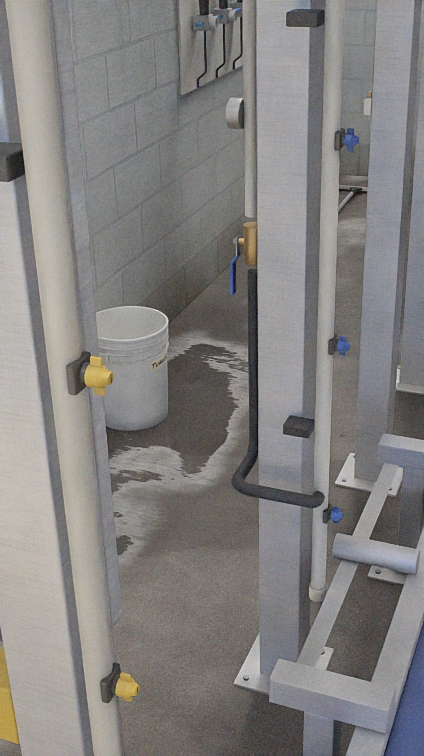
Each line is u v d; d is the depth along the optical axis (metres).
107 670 1.102
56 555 1.094
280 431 2.064
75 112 0.980
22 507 1.080
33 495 1.065
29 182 0.841
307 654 1.967
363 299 2.878
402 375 3.725
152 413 3.492
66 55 0.947
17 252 0.928
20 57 0.789
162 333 3.397
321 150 1.854
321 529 2.088
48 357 0.921
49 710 1.224
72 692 1.191
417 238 3.463
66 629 1.144
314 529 2.095
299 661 1.951
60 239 0.863
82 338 1.066
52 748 1.257
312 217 1.865
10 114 0.874
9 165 0.839
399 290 2.876
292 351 1.966
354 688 1.809
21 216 0.916
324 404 1.947
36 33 0.781
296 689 1.821
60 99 0.954
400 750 1.795
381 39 2.533
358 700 1.783
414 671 1.970
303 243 1.853
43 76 0.798
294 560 2.205
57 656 1.172
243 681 2.387
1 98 0.861
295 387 2.001
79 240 1.027
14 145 0.864
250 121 1.852
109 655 1.098
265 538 2.208
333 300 1.849
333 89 1.662
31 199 0.848
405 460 2.566
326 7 1.611
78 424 0.950
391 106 2.600
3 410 1.026
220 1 4.177
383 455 2.584
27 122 0.814
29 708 1.238
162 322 3.511
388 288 2.833
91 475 0.986
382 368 2.955
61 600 1.124
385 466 2.577
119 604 1.271
